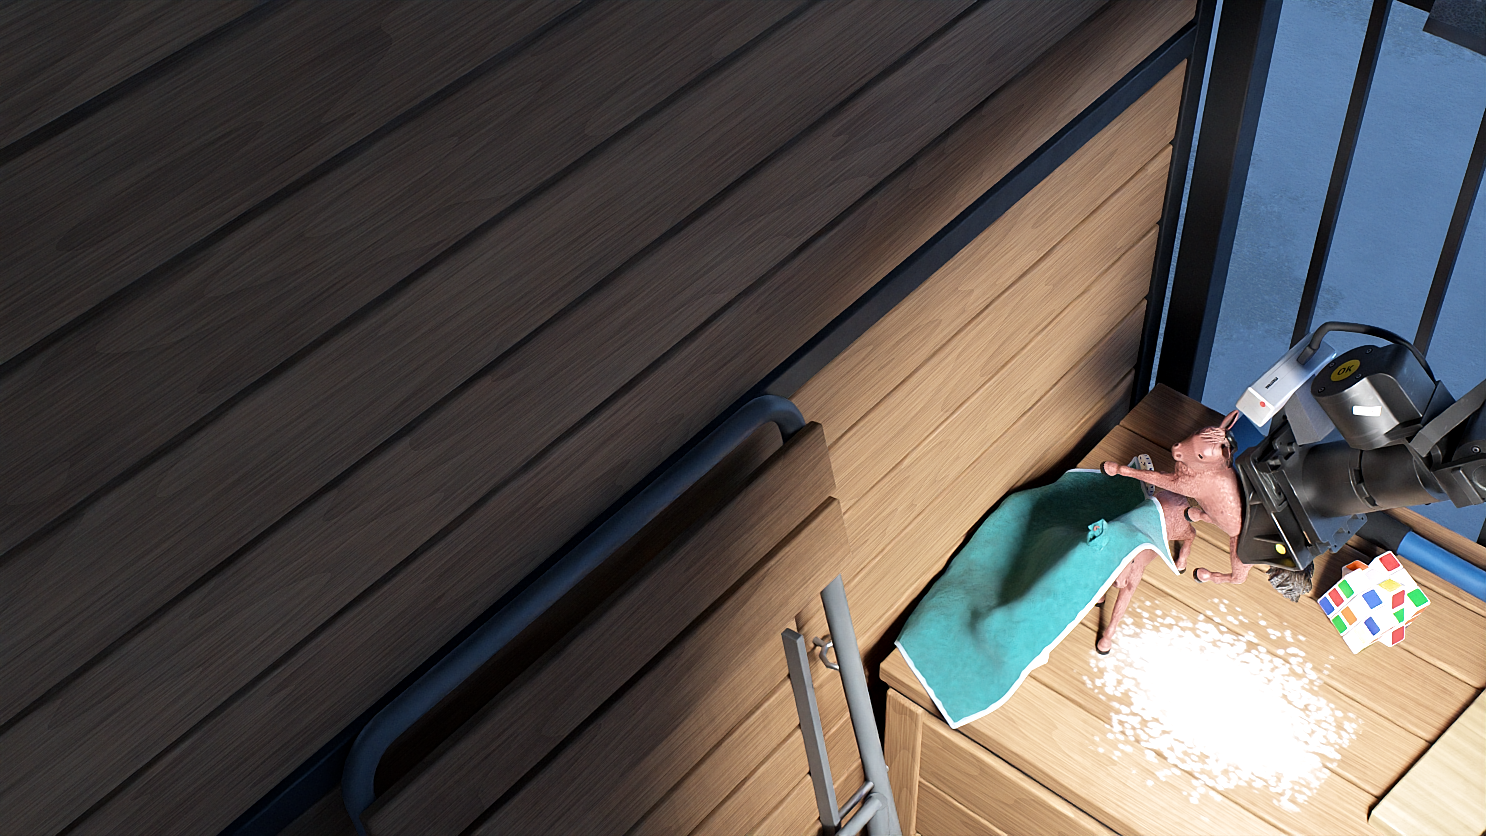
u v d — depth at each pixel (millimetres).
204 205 857
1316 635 1679
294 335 942
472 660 1170
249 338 918
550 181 1054
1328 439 1455
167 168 830
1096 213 1671
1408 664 1654
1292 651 1666
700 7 1079
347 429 1007
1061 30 1450
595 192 1082
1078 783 1576
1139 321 1880
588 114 1044
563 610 1267
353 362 986
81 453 867
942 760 1698
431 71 932
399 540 1088
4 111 752
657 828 1368
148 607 950
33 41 748
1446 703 1624
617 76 1049
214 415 930
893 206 1369
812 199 1275
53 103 769
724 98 1139
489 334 1065
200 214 857
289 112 871
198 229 860
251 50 837
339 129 901
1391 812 1528
